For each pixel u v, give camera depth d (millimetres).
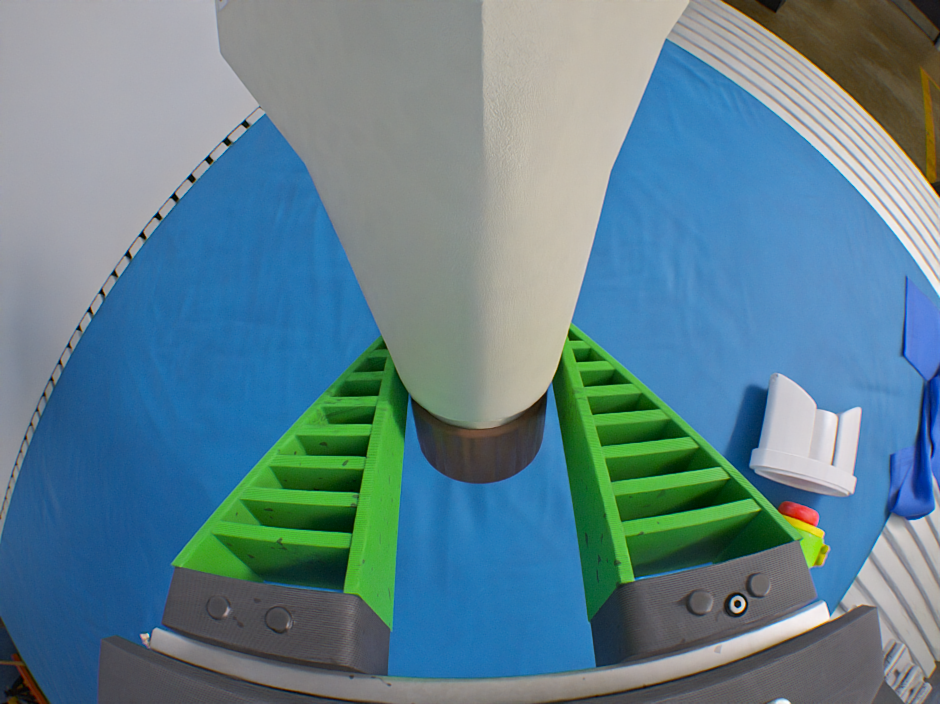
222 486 352
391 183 62
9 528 361
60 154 262
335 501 73
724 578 55
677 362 342
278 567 75
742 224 363
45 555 348
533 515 327
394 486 93
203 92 370
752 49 419
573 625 303
